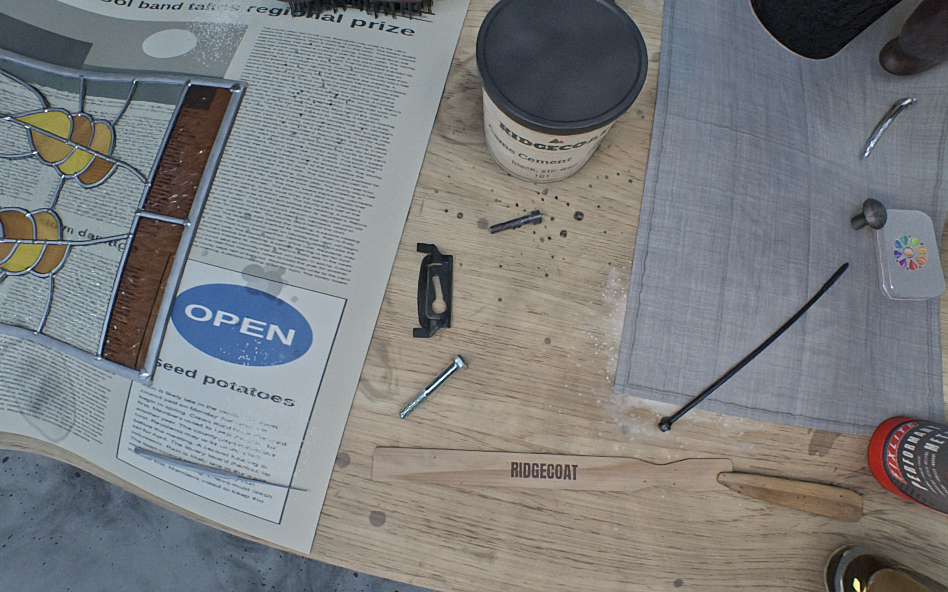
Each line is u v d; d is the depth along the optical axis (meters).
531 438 0.424
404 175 0.467
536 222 0.450
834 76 0.491
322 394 0.430
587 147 0.403
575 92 0.355
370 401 0.430
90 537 1.199
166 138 0.470
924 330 0.436
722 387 0.429
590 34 0.364
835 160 0.470
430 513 0.413
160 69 0.493
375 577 1.193
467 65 0.490
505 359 0.436
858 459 0.415
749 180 0.464
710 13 0.502
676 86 0.482
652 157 0.469
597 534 0.409
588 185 0.466
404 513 0.413
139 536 1.202
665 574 0.401
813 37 0.461
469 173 0.469
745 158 0.468
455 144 0.474
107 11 0.512
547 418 0.427
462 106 0.482
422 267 0.448
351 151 0.472
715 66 0.488
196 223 0.454
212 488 0.415
